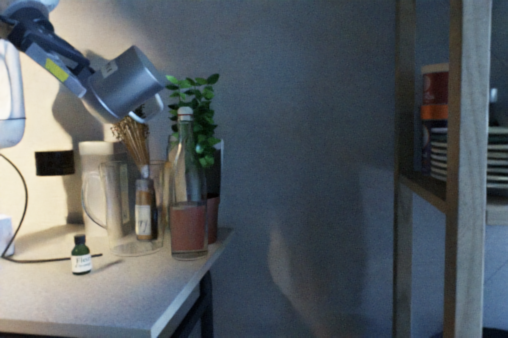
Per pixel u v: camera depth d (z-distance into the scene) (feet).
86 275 2.252
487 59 1.513
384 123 2.989
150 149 3.333
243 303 3.305
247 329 3.318
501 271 2.933
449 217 1.663
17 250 2.750
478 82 1.525
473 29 1.513
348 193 3.079
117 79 1.704
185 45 3.205
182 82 2.719
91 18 3.326
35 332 1.737
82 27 3.347
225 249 3.292
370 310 3.126
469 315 1.603
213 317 3.362
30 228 3.358
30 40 1.677
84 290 2.043
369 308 3.126
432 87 2.503
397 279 2.836
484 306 2.975
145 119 1.909
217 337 3.371
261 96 3.133
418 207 2.997
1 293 2.028
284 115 3.114
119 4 3.273
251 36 3.107
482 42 1.511
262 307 3.279
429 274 3.024
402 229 2.800
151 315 1.755
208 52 3.177
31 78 3.470
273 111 3.127
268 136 3.150
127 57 1.710
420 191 2.189
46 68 1.694
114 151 3.014
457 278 1.599
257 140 3.168
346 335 3.176
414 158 2.973
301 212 3.156
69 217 3.520
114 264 2.424
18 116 2.719
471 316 1.602
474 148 1.547
